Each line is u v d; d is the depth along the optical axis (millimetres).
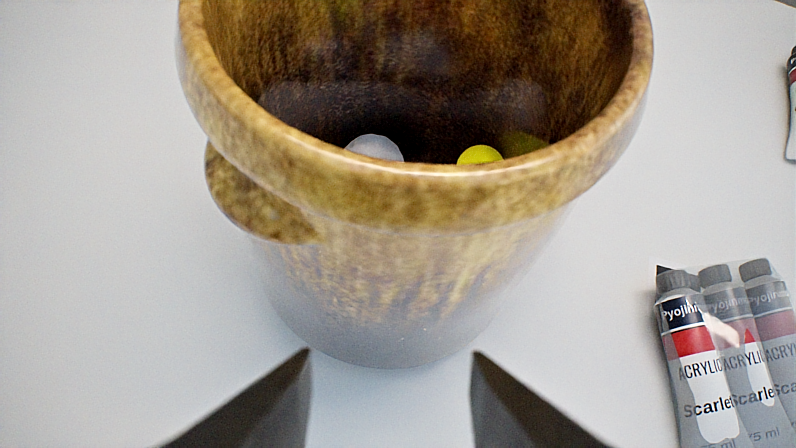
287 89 308
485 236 183
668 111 481
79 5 484
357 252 191
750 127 483
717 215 434
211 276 375
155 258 377
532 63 281
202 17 176
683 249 417
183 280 372
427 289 215
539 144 299
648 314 389
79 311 355
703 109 487
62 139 415
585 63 238
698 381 337
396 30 310
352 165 152
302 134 155
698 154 462
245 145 162
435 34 309
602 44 220
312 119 350
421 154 410
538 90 286
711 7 560
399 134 396
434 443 338
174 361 346
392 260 192
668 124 474
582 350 373
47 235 377
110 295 362
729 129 479
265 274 277
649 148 459
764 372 340
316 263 210
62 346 343
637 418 354
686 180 448
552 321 381
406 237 178
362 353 305
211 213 397
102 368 339
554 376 363
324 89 334
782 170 464
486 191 156
